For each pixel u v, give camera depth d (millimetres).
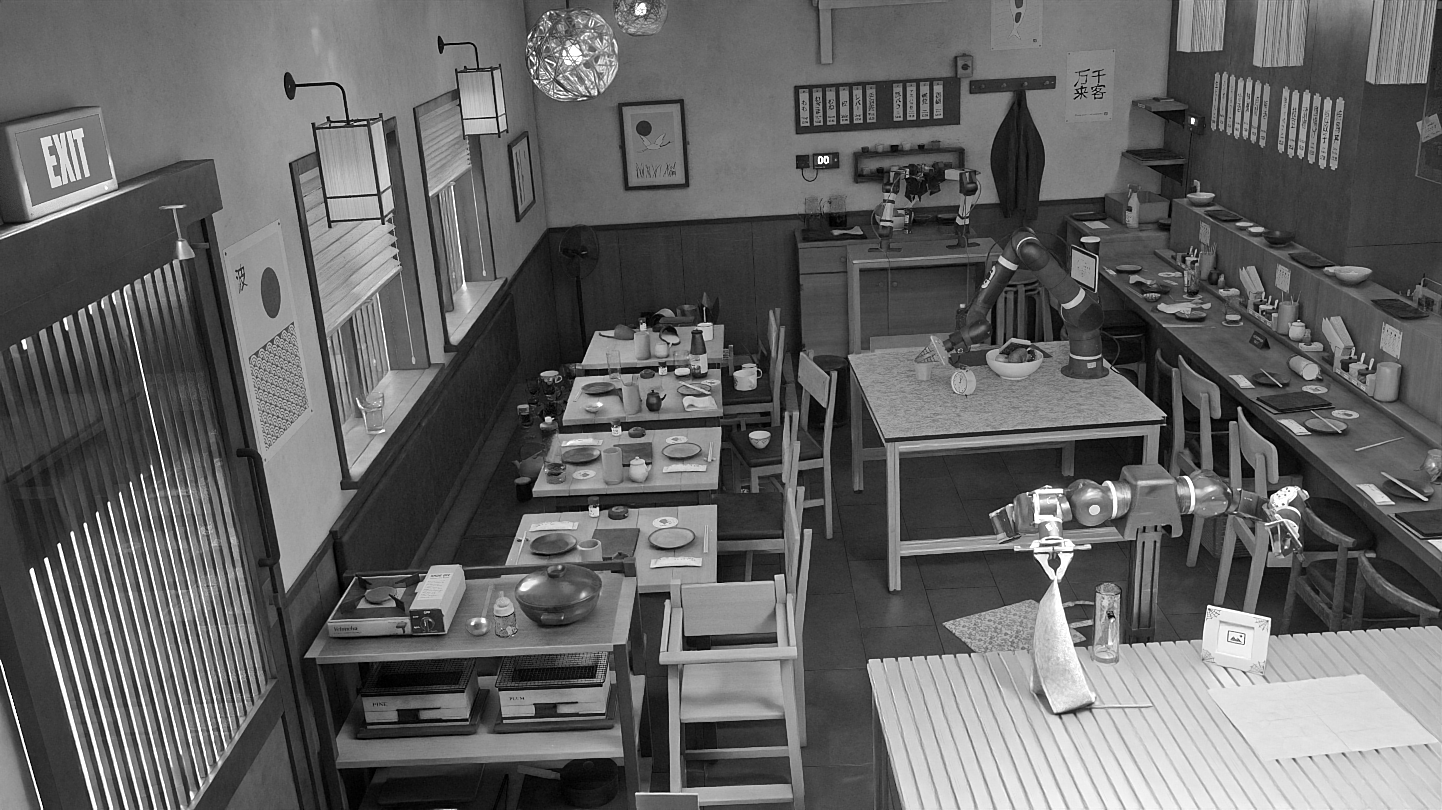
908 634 4945
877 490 6294
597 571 3967
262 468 3106
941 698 3047
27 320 2228
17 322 2197
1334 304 5420
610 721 3635
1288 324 5757
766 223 8301
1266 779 2682
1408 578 4239
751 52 7938
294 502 3594
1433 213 5620
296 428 3635
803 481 6073
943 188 8206
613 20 7886
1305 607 4962
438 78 5552
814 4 7710
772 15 7861
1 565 2116
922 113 8019
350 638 3535
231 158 3274
